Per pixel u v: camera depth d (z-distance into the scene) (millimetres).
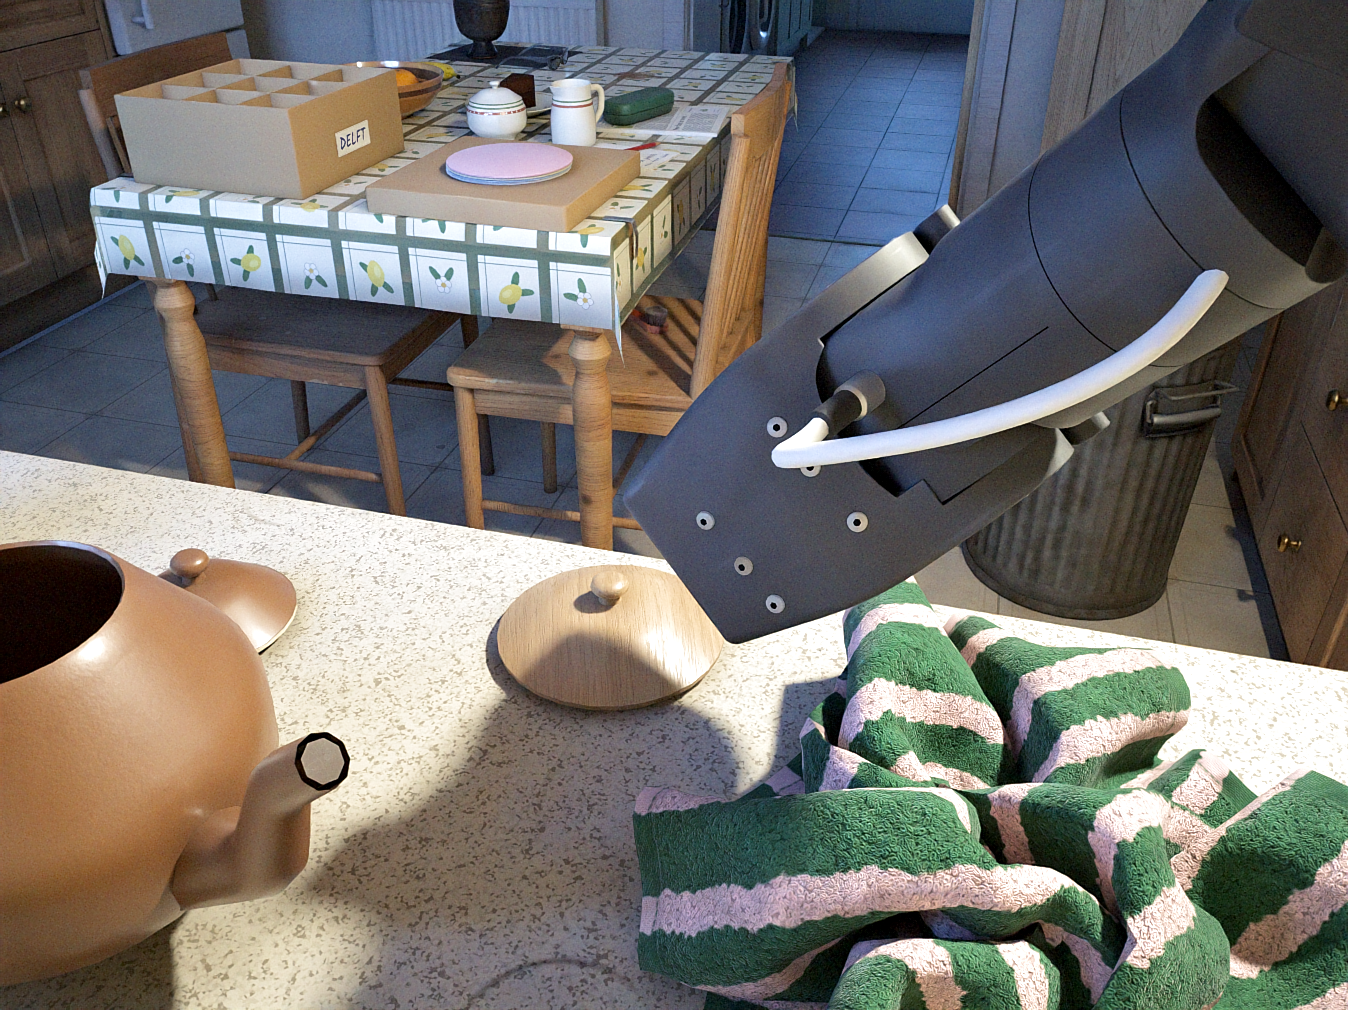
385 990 349
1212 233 236
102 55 3016
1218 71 218
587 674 456
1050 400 249
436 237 1516
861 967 306
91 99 1753
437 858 393
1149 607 2016
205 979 352
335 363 1895
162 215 1668
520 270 1506
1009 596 2029
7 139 2763
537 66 2414
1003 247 276
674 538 348
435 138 1885
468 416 1825
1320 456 1791
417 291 1568
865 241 3722
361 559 549
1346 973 334
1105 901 340
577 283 1493
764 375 323
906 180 4338
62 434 2564
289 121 1528
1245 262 238
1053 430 327
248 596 490
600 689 453
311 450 2502
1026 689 415
